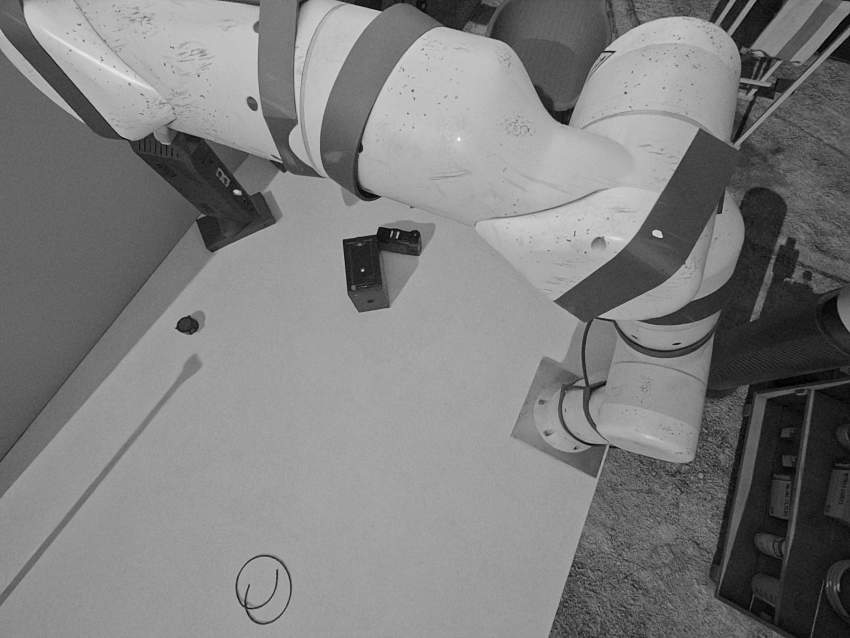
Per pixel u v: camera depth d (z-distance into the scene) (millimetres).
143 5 216
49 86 262
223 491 854
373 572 790
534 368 926
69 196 797
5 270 750
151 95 240
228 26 207
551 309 977
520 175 197
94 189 834
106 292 957
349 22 200
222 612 775
